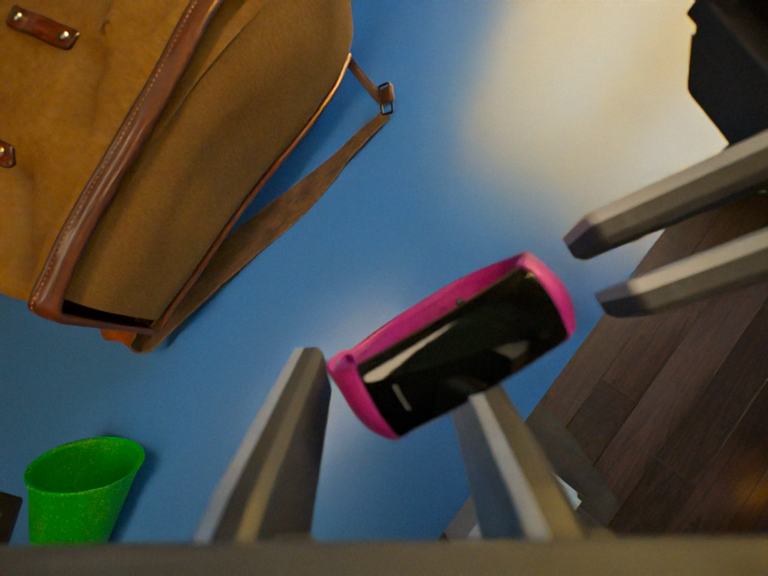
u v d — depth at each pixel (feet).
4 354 1.160
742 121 0.291
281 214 1.138
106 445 1.033
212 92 0.701
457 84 1.169
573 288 1.004
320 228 1.124
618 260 1.005
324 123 1.195
